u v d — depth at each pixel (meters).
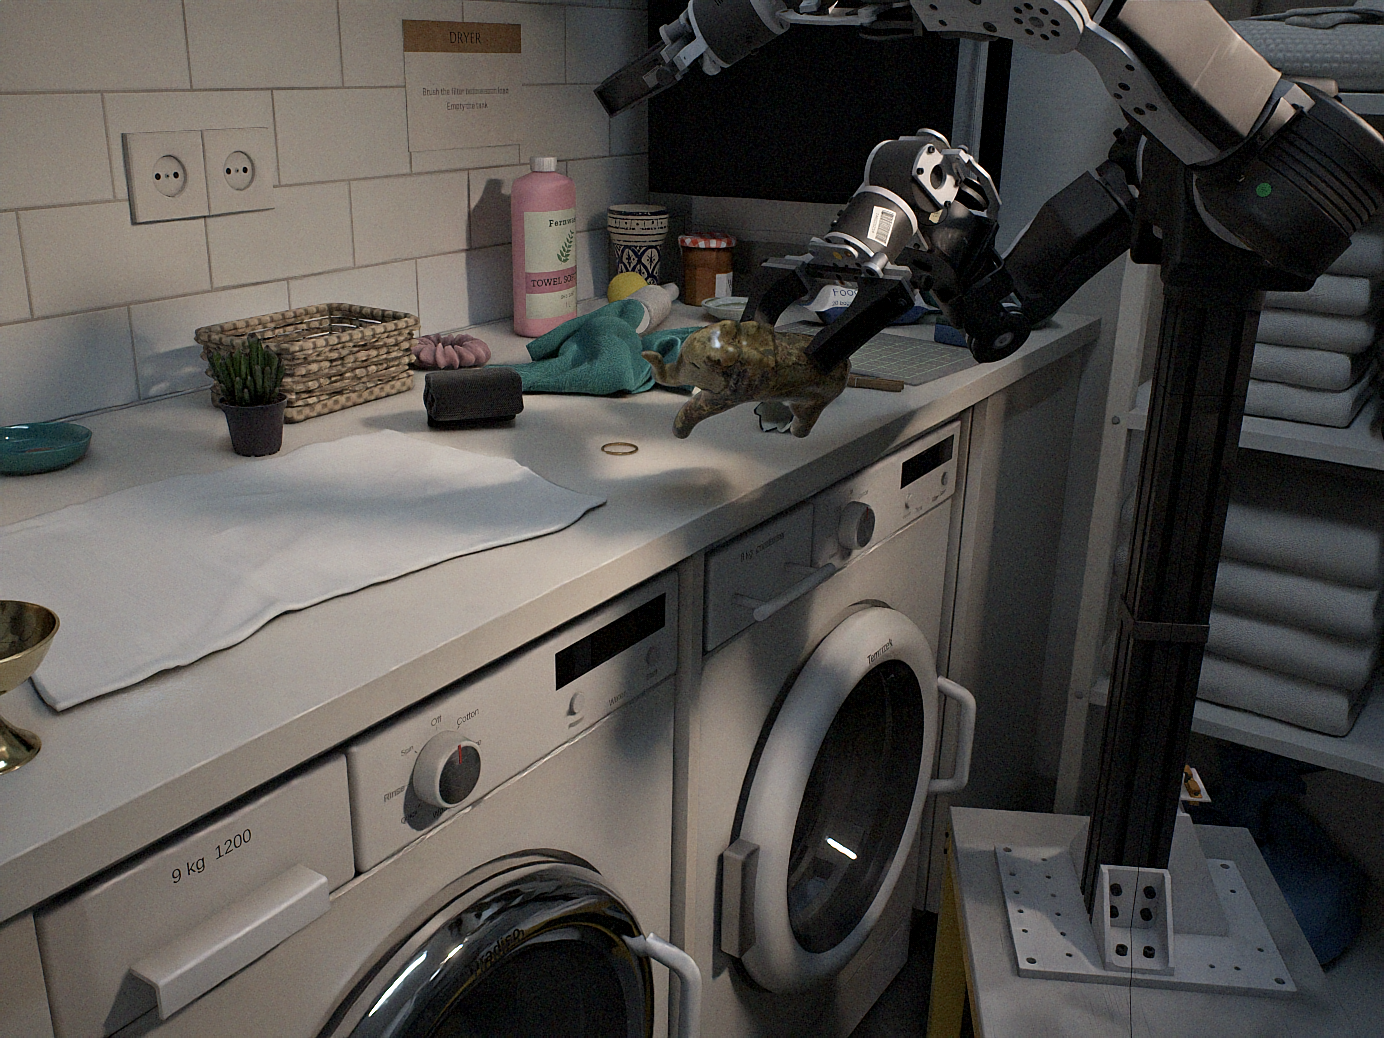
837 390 1.020
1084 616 1.642
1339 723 1.537
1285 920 1.268
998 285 1.165
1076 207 1.181
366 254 1.554
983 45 1.668
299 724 0.729
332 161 1.484
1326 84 0.963
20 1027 0.642
